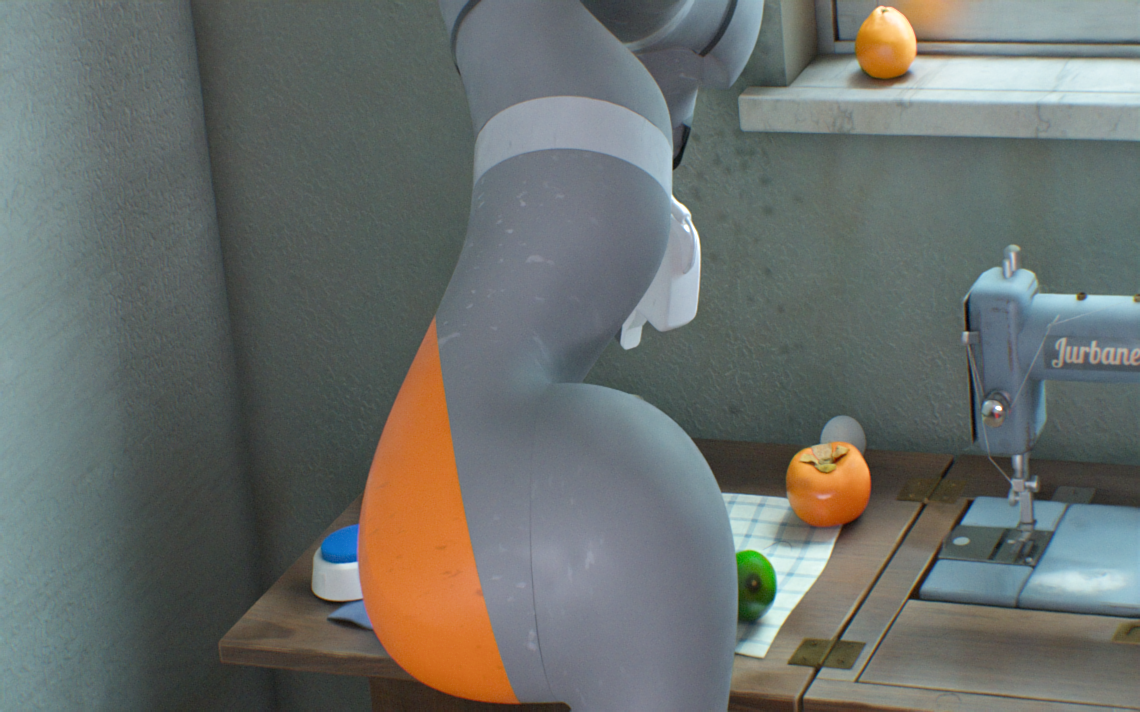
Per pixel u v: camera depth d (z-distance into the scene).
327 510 3.524
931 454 3.142
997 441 2.875
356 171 3.383
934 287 3.159
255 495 3.556
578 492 2.070
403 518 2.109
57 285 3.195
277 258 3.454
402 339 3.421
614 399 2.123
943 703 2.716
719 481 3.149
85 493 3.254
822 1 3.217
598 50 2.223
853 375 3.222
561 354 2.190
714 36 2.615
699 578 2.092
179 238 3.401
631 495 2.073
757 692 2.774
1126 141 3.037
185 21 3.397
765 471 3.156
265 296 3.475
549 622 2.076
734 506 3.095
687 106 2.744
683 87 2.717
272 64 3.386
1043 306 2.841
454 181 3.340
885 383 3.210
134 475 3.337
